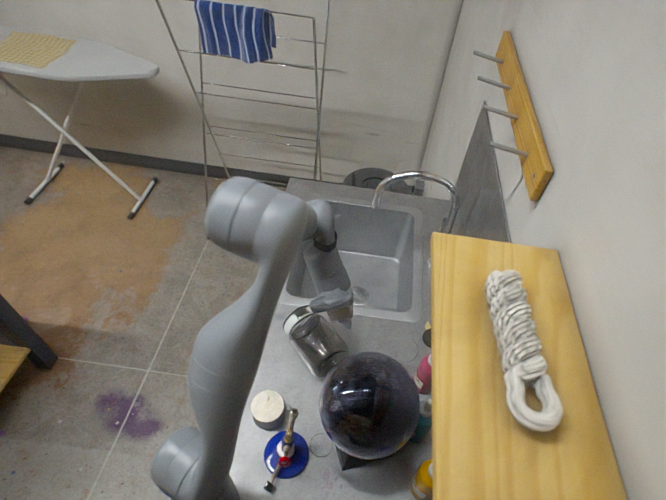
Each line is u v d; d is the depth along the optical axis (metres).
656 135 0.491
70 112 2.329
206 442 0.593
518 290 0.559
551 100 0.798
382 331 1.198
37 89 2.574
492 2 1.385
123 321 2.148
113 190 2.751
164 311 2.207
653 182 0.483
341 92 2.368
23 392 1.884
